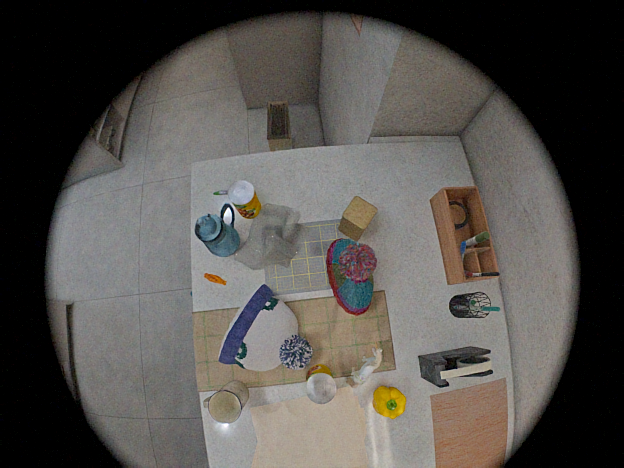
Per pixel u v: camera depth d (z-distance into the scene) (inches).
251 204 25.73
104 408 57.64
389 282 27.80
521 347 24.93
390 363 26.36
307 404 25.42
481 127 26.61
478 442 24.91
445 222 26.67
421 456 24.74
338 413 25.32
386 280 27.83
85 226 65.89
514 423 25.10
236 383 24.55
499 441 24.86
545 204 19.86
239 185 25.18
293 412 25.28
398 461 24.65
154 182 68.25
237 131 71.21
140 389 58.97
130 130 71.45
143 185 68.08
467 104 25.15
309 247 28.20
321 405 25.40
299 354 23.23
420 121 28.33
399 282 27.82
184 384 59.53
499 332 27.04
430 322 27.15
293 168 29.88
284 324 24.76
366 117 30.48
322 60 55.06
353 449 24.69
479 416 25.42
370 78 26.40
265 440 24.74
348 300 23.48
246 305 24.32
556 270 19.59
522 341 24.77
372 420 25.39
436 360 23.03
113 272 63.79
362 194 29.46
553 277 20.05
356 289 21.68
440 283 27.87
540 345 22.04
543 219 20.47
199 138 70.75
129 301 62.60
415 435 25.14
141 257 64.59
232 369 25.99
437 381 22.22
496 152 25.19
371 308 27.27
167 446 56.74
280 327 24.65
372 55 24.18
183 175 68.65
